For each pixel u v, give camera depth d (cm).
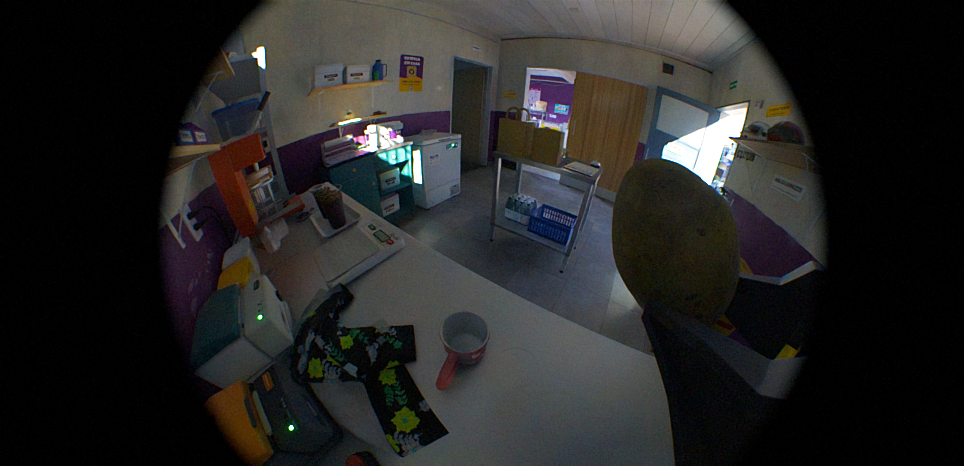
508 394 25.2
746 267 60.1
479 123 358.6
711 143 147.4
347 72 111.8
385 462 13.7
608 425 19.4
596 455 15.7
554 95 718.1
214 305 11.8
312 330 24.1
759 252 56.9
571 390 25.3
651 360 27.6
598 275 172.1
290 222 57.0
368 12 93.5
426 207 235.6
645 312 7.0
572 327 35.5
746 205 76.5
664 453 12.6
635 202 7.5
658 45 132.3
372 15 99.0
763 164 55.1
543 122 755.1
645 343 112.8
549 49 232.7
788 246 33.4
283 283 34.5
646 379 24.7
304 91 99.1
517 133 138.3
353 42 106.5
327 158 144.9
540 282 163.2
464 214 241.4
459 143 234.8
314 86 94.8
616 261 9.2
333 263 39.1
